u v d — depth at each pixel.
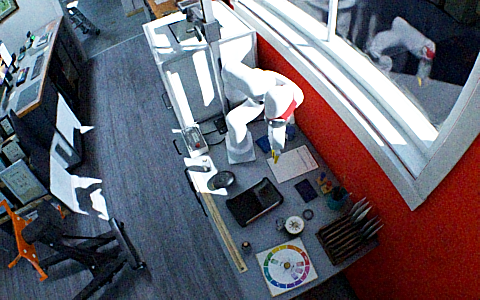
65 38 2.866
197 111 1.472
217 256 1.878
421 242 0.747
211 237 1.966
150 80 3.077
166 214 2.107
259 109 1.180
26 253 1.108
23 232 1.165
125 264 1.887
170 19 1.399
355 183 1.100
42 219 1.184
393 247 0.939
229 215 1.207
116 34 3.960
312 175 1.271
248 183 1.288
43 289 1.748
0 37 2.488
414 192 0.695
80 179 2.389
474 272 0.483
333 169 1.258
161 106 2.798
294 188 1.245
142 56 3.411
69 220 2.142
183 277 1.806
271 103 0.783
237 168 1.340
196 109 1.457
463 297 0.529
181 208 2.125
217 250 1.904
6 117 1.581
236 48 1.263
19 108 1.734
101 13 4.729
